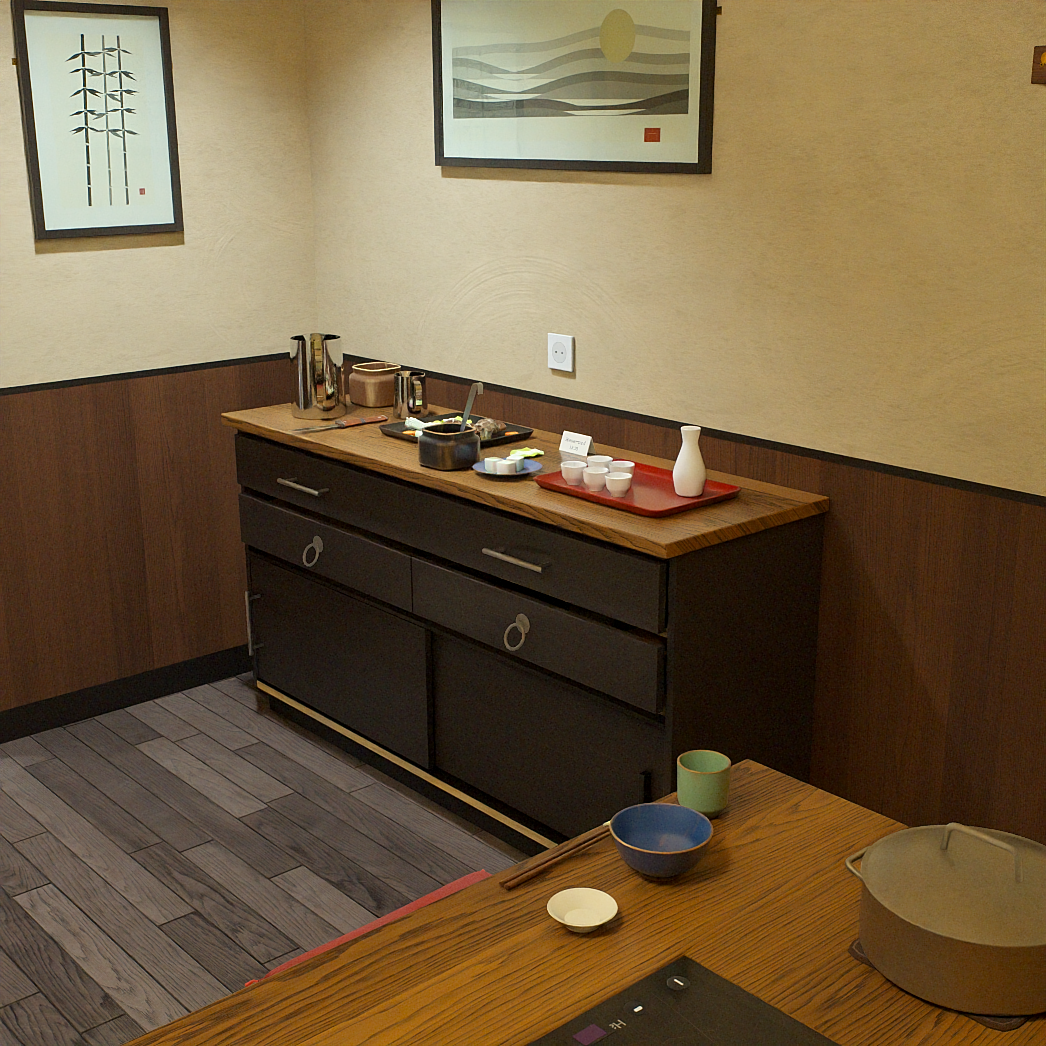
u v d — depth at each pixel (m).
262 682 3.796
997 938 1.374
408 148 3.584
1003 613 2.534
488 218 3.400
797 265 2.732
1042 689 2.504
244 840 3.169
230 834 3.196
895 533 2.678
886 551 2.702
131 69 3.521
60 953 2.740
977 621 2.578
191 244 3.738
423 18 3.441
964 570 2.579
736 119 2.777
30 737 3.714
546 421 3.381
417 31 3.468
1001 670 2.560
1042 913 1.401
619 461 2.880
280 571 3.614
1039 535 2.451
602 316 3.167
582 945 1.530
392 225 3.697
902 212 2.534
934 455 2.580
